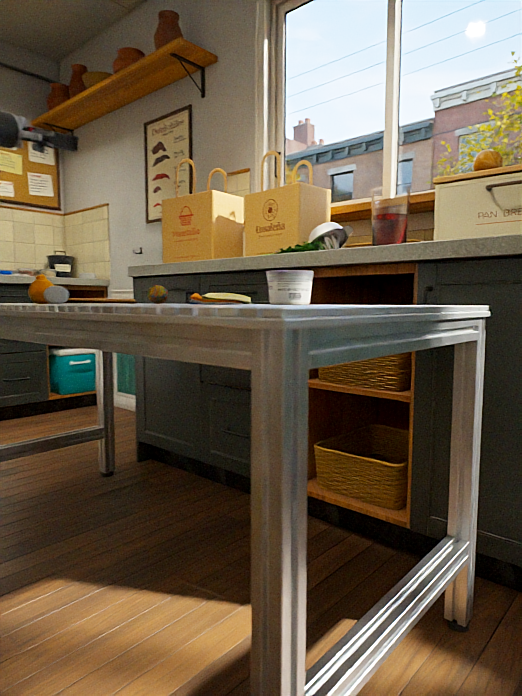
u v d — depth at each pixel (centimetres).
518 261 116.2
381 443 212.4
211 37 266.3
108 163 341.8
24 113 361.6
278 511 56.1
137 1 301.4
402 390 147.2
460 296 126.1
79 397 348.9
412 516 138.8
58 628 113.3
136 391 227.2
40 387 320.0
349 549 149.9
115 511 176.6
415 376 135.4
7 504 182.4
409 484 141.1
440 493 133.3
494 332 121.2
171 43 249.0
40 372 319.3
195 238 209.0
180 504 182.9
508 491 121.5
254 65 247.3
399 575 135.7
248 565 140.6
